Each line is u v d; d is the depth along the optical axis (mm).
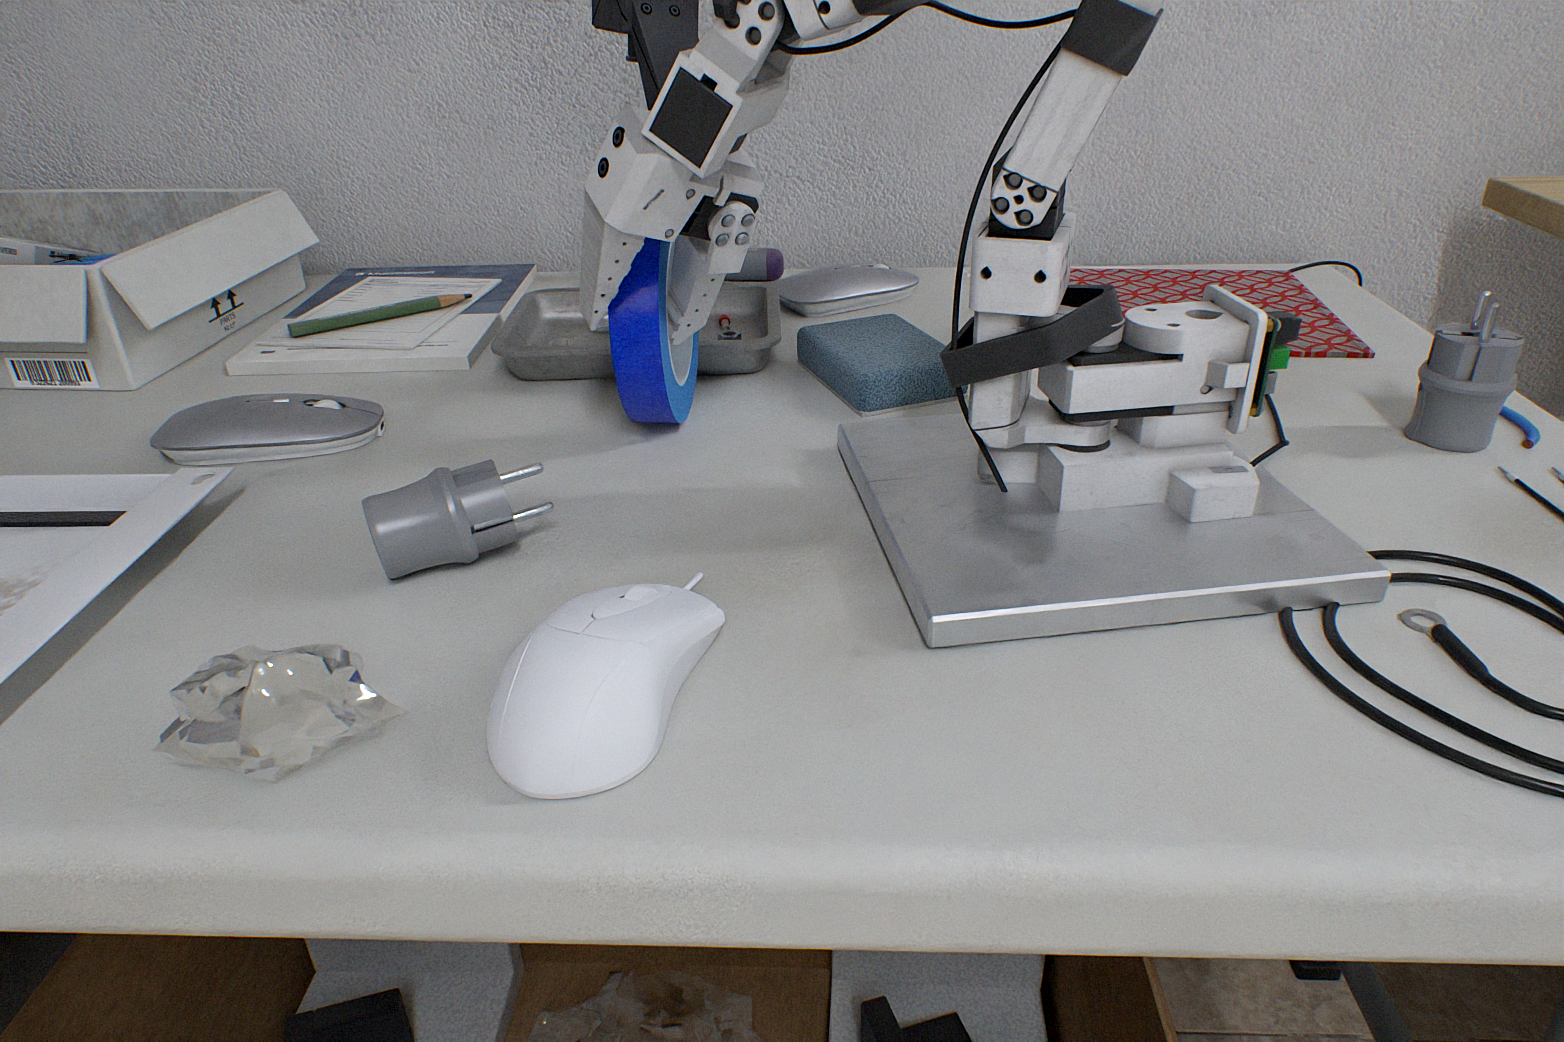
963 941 309
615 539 462
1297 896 295
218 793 328
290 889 312
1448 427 513
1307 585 394
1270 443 531
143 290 620
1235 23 781
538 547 457
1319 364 624
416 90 830
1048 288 402
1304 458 515
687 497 495
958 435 514
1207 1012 1080
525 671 329
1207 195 840
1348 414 560
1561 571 421
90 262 696
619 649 333
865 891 302
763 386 615
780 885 303
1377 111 805
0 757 346
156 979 872
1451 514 463
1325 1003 1086
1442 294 869
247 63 826
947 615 379
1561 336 881
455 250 890
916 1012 1050
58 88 842
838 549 450
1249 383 427
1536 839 299
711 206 460
